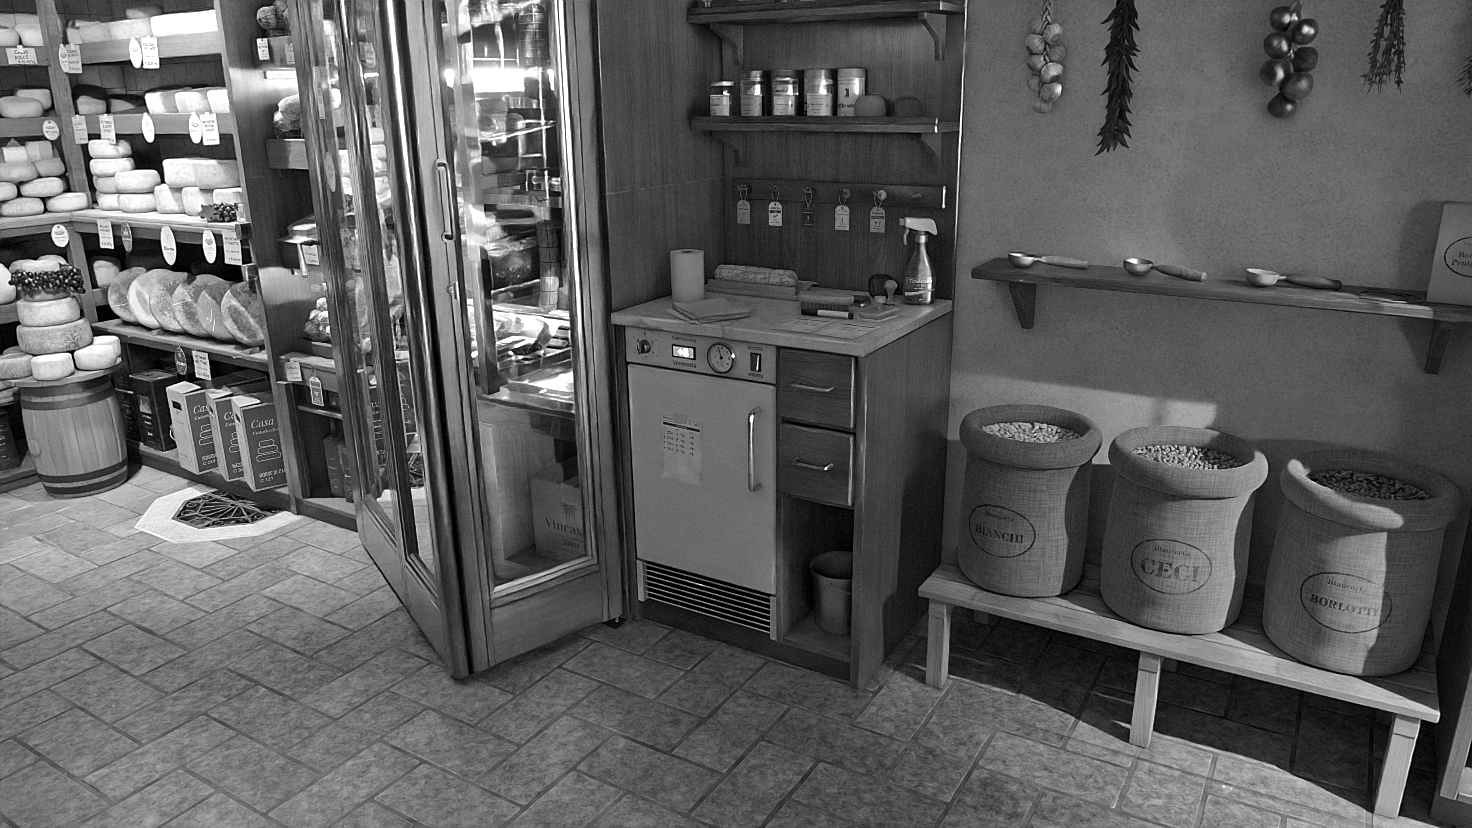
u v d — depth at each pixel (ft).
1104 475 8.710
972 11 8.238
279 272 11.349
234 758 7.599
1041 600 7.986
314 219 11.153
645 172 8.746
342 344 10.074
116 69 14.575
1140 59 7.685
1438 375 7.212
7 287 12.465
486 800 7.134
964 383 9.157
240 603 9.951
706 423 8.463
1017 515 7.782
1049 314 8.585
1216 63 7.423
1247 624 7.554
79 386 12.339
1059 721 7.927
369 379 10.725
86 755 7.631
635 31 8.343
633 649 9.061
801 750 7.638
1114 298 8.269
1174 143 7.721
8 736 7.858
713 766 7.471
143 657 8.990
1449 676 6.973
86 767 7.492
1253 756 7.449
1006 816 6.897
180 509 12.247
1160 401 8.297
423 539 10.885
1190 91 7.565
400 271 7.571
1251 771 7.287
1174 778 7.237
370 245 8.352
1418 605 6.649
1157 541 7.264
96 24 12.709
